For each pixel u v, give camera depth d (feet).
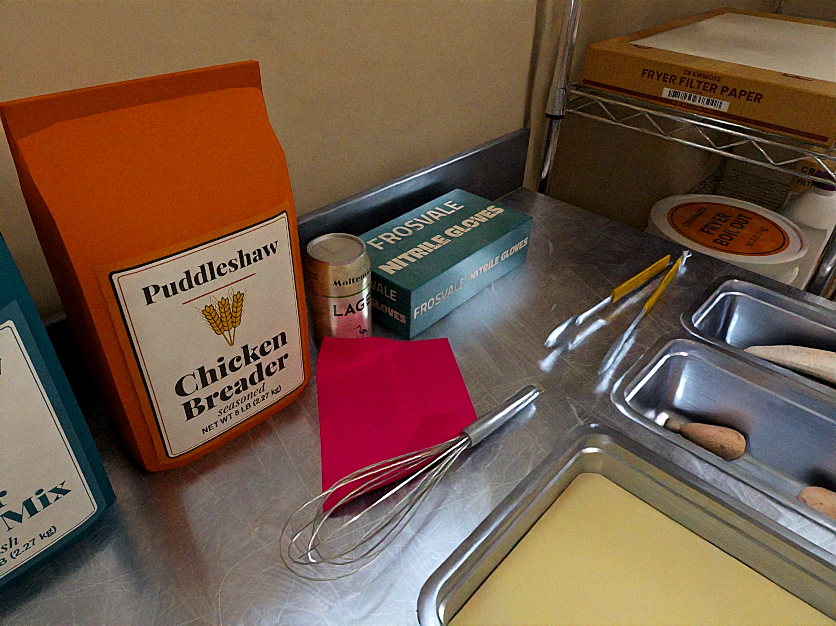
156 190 1.294
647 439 1.821
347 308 1.918
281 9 1.925
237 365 1.611
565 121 3.651
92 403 2.016
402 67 2.435
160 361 1.433
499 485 1.661
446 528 1.545
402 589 1.408
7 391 1.166
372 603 1.378
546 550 1.653
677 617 1.515
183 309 1.412
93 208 1.219
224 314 1.505
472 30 2.660
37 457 1.270
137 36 1.638
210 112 1.398
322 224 2.268
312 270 1.861
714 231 3.232
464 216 2.510
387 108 2.469
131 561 1.439
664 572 1.614
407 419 1.847
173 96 1.337
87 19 1.533
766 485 1.685
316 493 1.617
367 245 2.282
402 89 2.488
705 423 2.277
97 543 1.474
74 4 1.498
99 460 1.460
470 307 2.350
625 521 1.739
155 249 1.313
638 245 2.811
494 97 2.997
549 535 1.692
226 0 1.780
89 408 1.837
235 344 1.573
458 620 1.487
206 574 1.420
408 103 2.550
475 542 1.505
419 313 2.142
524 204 3.124
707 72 2.653
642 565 1.628
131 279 1.293
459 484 1.659
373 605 1.374
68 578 1.399
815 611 1.540
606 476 1.862
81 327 1.396
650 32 3.290
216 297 1.465
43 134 1.183
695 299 2.457
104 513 1.515
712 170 6.407
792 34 3.390
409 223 2.441
